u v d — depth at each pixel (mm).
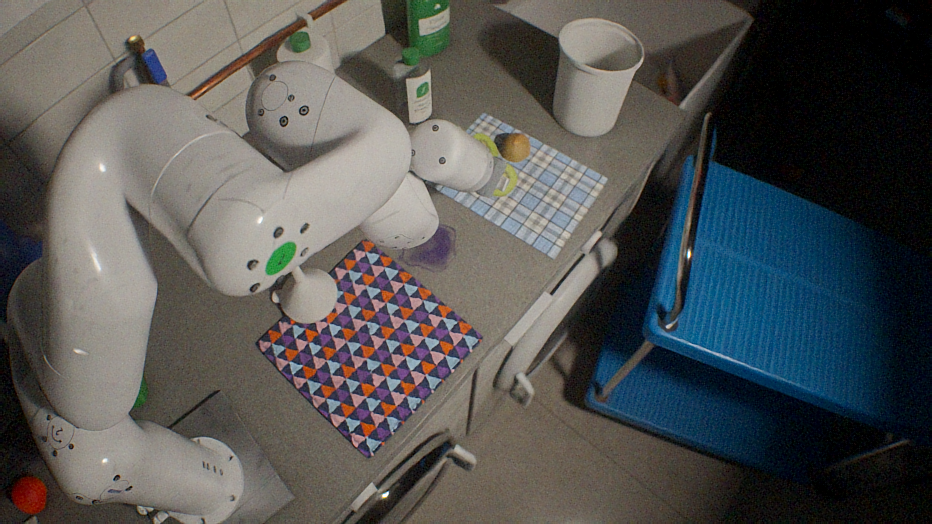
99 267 296
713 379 1457
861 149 2195
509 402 1625
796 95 2362
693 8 1390
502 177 785
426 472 946
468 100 1020
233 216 281
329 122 366
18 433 608
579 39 922
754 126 1788
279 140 380
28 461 638
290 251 321
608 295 1808
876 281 1027
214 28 790
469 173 658
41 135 644
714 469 1501
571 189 911
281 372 748
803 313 992
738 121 1888
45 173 682
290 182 304
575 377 1663
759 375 939
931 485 1407
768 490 1457
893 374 916
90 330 303
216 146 303
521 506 1465
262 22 860
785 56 2522
